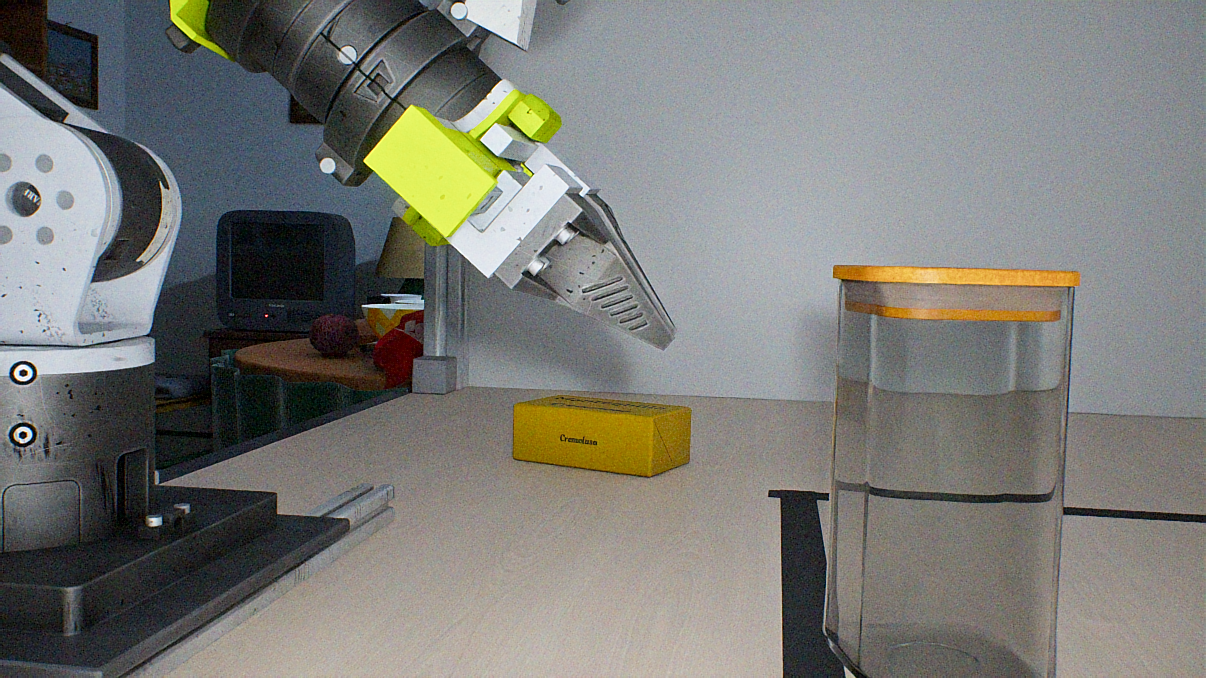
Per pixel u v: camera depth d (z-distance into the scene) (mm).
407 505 641
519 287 366
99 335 401
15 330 381
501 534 581
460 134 354
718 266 1167
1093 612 475
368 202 3812
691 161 1164
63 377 382
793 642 427
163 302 3951
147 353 418
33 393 376
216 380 1793
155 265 443
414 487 690
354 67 379
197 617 367
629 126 1172
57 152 376
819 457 832
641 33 1164
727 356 1172
